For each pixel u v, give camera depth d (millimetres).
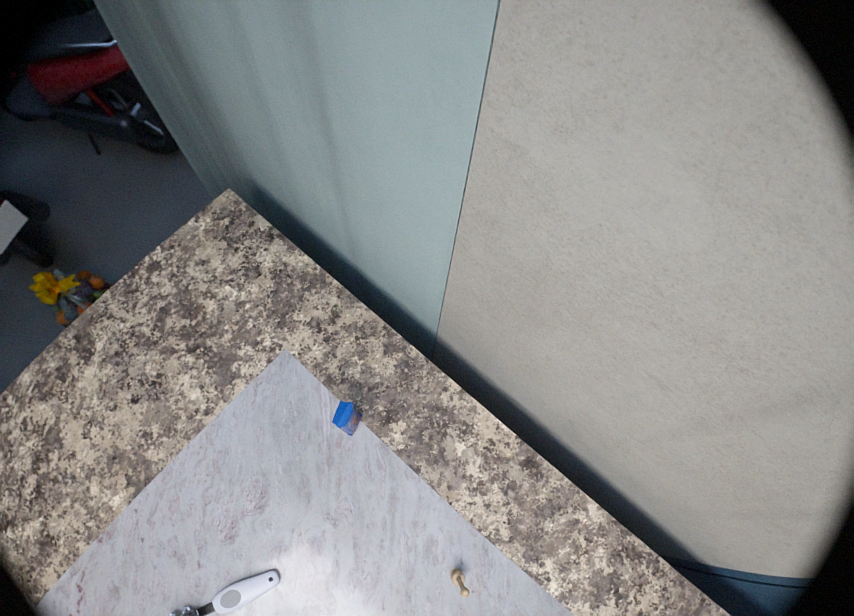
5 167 2203
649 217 294
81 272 1706
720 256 271
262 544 621
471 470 668
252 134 771
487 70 305
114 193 2102
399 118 422
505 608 592
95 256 1956
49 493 636
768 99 182
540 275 445
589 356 491
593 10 216
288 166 759
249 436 683
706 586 809
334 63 428
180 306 770
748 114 196
